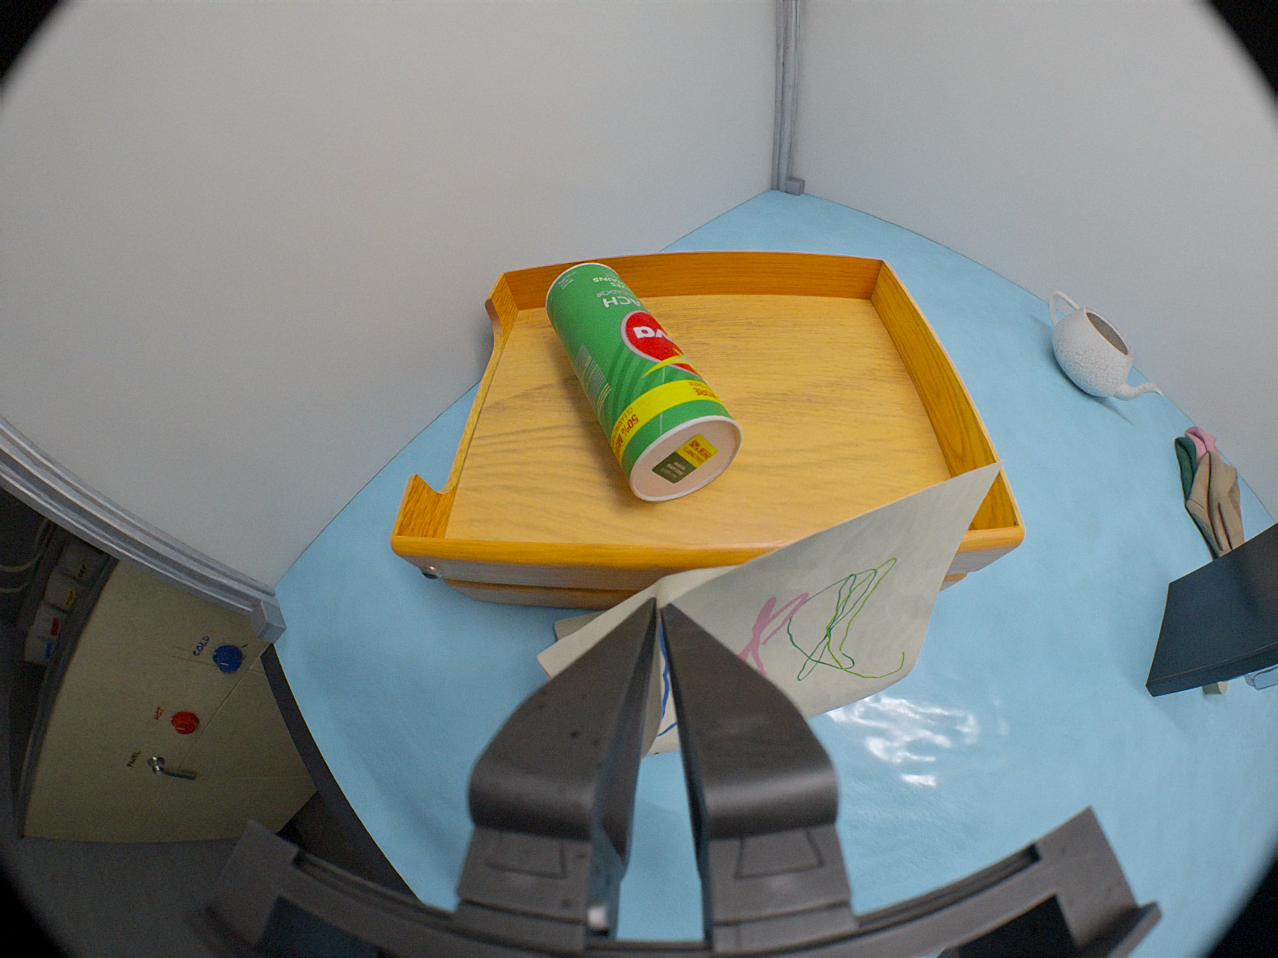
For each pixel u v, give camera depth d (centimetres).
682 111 38.2
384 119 18.9
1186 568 17.6
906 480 22.4
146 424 15.8
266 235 17.8
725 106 42.1
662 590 11.8
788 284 32.0
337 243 22.5
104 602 20.8
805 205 58.4
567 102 28.4
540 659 15.5
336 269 23.7
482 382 31.3
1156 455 25.1
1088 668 18.0
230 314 18.5
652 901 16.8
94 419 11.8
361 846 19.0
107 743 19.6
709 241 52.7
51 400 8.1
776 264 30.4
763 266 30.7
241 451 24.0
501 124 25.9
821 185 58.0
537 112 27.2
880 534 12.9
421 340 33.8
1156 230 18.3
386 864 18.4
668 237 51.7
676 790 21.0
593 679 7.4
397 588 30.5
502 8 17.7
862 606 16.6
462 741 23.7
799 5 31.9
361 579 31.3
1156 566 19.4
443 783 22.0
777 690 6.3
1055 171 26.6
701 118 41.0
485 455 27.4
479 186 28.6
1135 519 22.6
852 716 21.7
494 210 31.3
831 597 15.6
